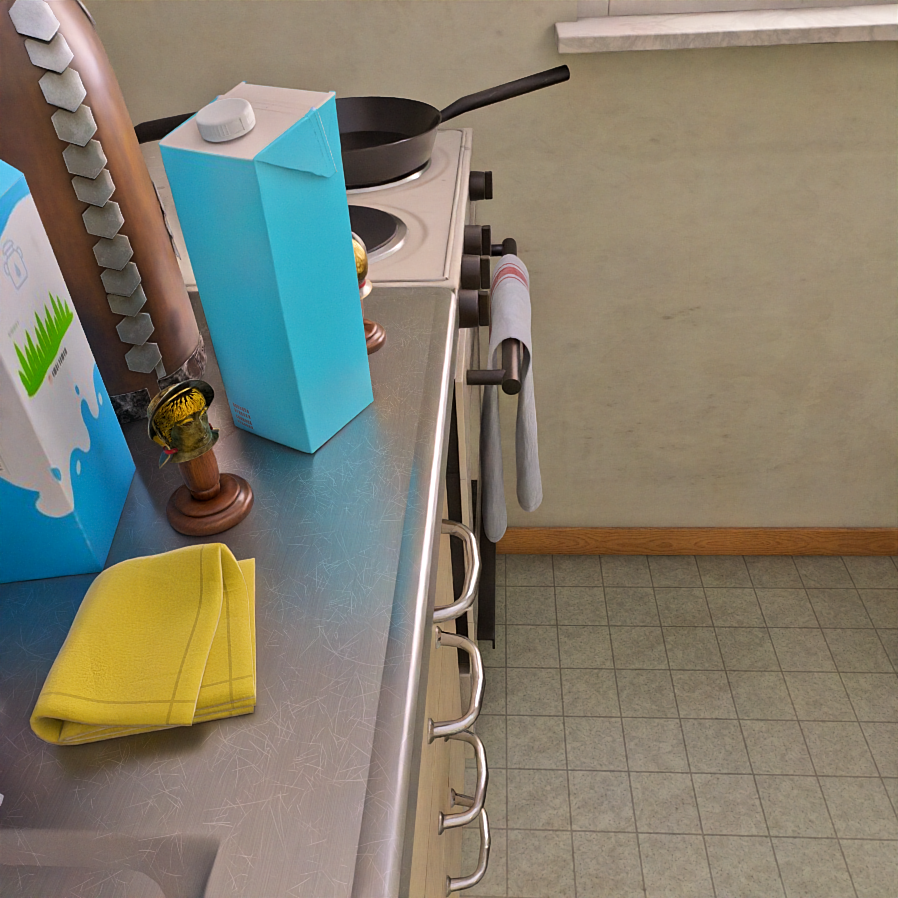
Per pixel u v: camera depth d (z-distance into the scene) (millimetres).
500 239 1248
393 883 304
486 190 1084
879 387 1381
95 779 345
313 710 367
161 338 544
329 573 436
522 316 956
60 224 467
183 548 416
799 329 1319
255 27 1076
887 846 1165
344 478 500
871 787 1237
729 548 1628
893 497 1535
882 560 1612
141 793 338
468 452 905
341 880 306
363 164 891
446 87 1111
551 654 1467
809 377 1376
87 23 460
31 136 438
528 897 1133
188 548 414
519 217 1224
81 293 494
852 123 1113
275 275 440
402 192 913
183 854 317
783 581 1580
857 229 1207
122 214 488
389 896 300
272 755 350
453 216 840
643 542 1630
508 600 1575
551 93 1109
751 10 1054
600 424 1463
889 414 1415
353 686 376
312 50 1090
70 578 442
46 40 424
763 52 1063
